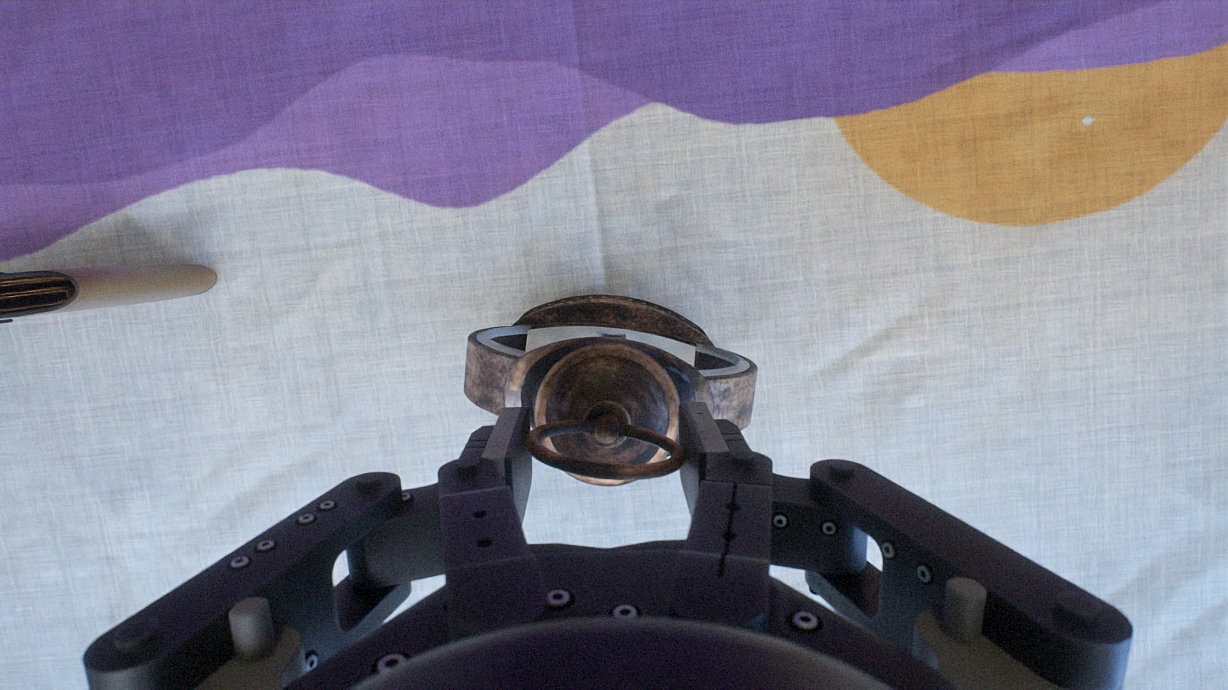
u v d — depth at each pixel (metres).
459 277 0.344
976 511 0.355
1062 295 0.339
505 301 0.345
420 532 0.129
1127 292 0.339
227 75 0.334
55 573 0.369
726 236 0.339
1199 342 0.341
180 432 0.357
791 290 0.342
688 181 0.336
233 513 0.363
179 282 0.314
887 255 0.339
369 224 0.342
